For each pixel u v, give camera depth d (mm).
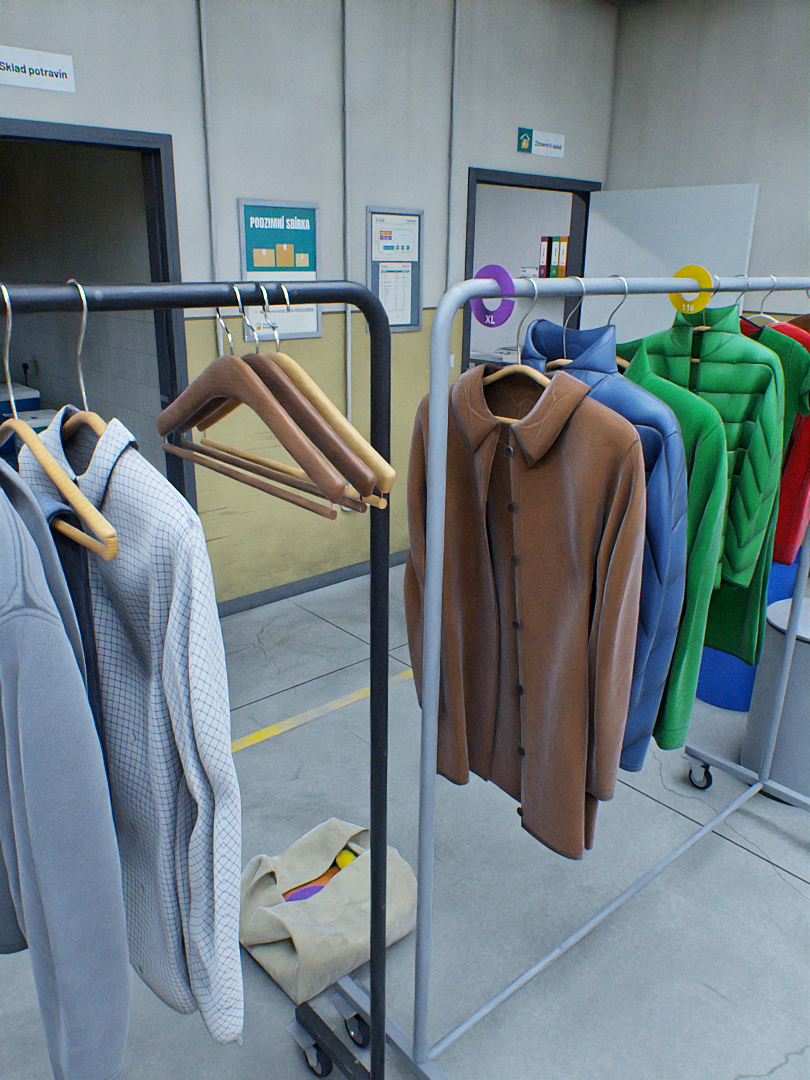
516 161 4428
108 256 3973
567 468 1229
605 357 1287
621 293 1394
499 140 4309
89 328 4338
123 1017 809
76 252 4260
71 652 675
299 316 3777
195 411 1048
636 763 1426
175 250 3304
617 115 4804
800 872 2329
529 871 2326
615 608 1190
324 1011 1881
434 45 3882
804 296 4230
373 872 1366
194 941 885
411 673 3428
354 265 3910
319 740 2946
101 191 3883
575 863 2359
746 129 4269
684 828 2509
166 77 3113
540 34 4304
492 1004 1750
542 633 1350
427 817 1413
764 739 2631
